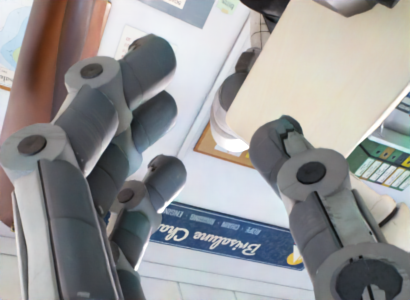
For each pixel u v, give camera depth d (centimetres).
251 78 28.4
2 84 230.3
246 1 36.1
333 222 10.7
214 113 54.8
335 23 24.8
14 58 221.8
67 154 9.6
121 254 13.4
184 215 321.1
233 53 236.4
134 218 14.2
